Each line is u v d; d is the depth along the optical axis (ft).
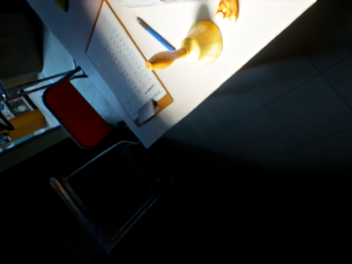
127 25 1.540
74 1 1.805
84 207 5.194
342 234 3.373
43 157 6.813
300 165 3.747
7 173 6.135
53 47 7.837
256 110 3.756
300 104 3.223
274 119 3.622
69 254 7.149
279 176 4.165
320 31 2.631
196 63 1.318
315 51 2.767
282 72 3.158
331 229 3.583
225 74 1.226
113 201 8.684
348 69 2.642
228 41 1.116
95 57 2.016
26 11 7.075
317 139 3.325
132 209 8.938
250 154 4.357
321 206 3.895
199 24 1.142
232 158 4.752
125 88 1.953
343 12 2.413
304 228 3.993
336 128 3.070
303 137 3.454
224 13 0.965
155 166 7.397
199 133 5.041
